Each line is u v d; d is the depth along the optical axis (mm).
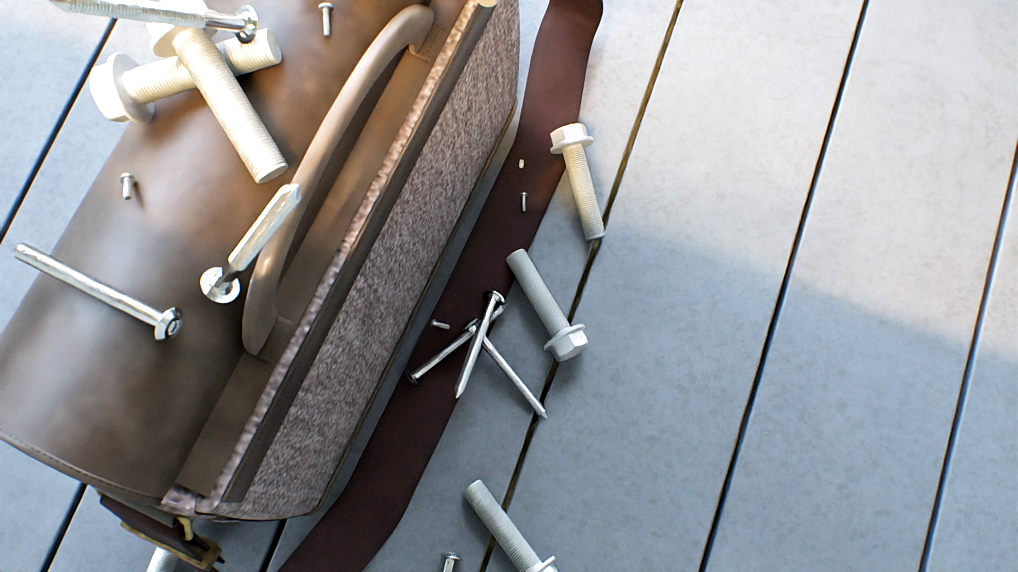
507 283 638
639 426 616
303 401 444
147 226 383
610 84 681
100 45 695
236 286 379
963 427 615
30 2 701
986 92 678
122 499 396
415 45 427
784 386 622
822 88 680
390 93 433
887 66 684
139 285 374
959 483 605
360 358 510
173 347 371
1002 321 633
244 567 593
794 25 693
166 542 442
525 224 649
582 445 613
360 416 592
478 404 620
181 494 388
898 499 603
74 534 599
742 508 602
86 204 412
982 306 643
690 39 691
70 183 663
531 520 600
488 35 493
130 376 365
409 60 438
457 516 601
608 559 594
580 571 592
